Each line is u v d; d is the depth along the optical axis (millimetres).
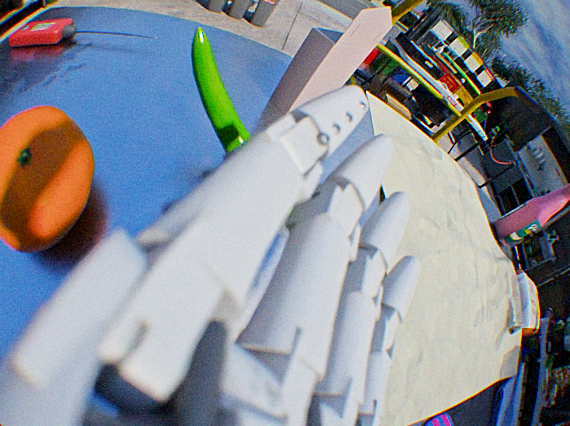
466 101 2172
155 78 154
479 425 142
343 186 62
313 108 53
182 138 143
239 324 112
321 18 3657
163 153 133
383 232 69
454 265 221
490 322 222
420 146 306
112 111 126
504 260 276
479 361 182
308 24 3056
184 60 177
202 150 146
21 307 57
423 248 203
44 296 68
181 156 137
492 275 260
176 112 149
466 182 358
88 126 114
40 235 59
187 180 133
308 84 168
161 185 124
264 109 189
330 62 156
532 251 2841
